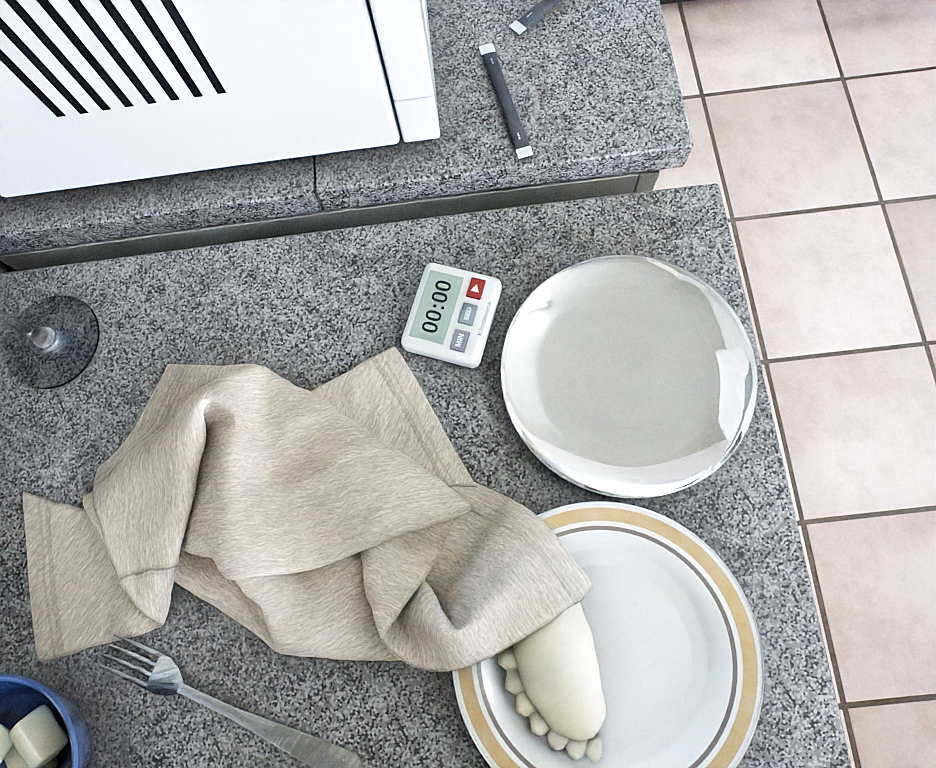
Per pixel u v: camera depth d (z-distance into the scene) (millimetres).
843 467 1319
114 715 443
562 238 514
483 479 468
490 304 483
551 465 455
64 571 469
